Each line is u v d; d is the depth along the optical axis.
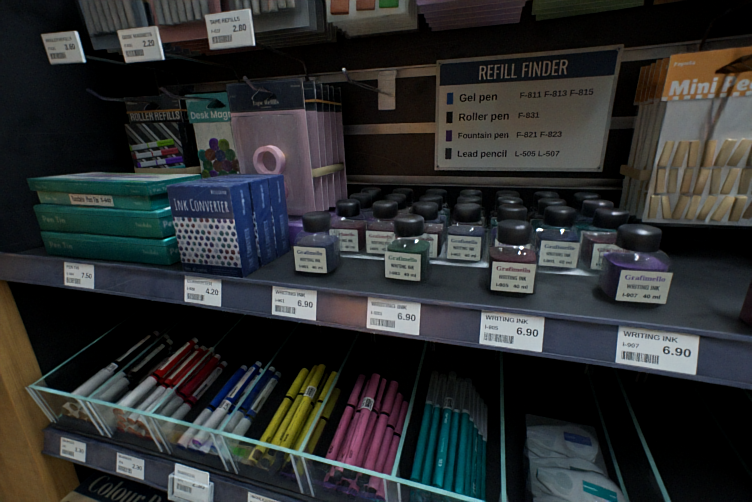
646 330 0.247
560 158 0.457
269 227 0.399
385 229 0.398
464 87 0.466
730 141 0.334
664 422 0.441
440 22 0.424
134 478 0.462
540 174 0.473
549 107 0.444
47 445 0.510
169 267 0.398
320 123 0.465
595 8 0.393
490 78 0.453
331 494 0.395
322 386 0.486
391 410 0.446
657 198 0.364
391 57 0.485
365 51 0.493
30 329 0.489
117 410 0.455
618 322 0.250
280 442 0.404
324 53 0.510
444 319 0.288
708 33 0.374
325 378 0.495
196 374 0.533
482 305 0.280
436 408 0.427
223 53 0.539
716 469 0.393
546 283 0.331
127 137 0.559
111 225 0.405
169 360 0.524
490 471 0.404
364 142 0.532
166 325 0.695
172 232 0.401
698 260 0.377
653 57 0.403
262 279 0.358
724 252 0.399
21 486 0.540
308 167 0.438
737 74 0.323
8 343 0.467
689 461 0.401
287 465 0.404
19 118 0.464
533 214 0.448
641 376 0.503
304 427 0.432
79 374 0.551
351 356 0.581
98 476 0.529
